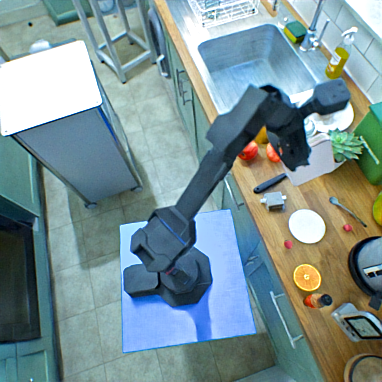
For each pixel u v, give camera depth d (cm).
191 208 47.8
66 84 118.0
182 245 49.8
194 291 88.0
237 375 143.1
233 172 90.6
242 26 120.3
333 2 101.5
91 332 156.5
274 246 79.5
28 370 120.2
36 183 181.9
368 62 95.1
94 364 149.7
